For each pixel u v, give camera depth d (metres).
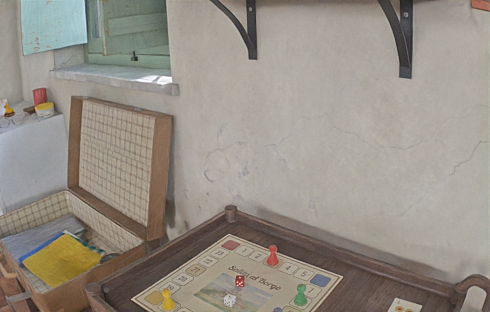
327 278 0.697
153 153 1.062
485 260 0.614
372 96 0.691
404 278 0.665
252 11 0.800
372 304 0.624
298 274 0.713
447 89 0.589
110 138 1.300
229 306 0.639
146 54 1.372
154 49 1.317
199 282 0.703
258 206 0.982
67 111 1.608
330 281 0.688
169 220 1.290
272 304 0.642
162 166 1.096
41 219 1.387
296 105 0.813
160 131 1.062
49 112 1.608
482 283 0.540
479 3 0.484
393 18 0.543
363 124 0.721
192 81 1.002
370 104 0.699
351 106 0.727
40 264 1.147
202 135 1.042
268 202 0.954
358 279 0.691
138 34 1.008
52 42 1.479
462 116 0.584
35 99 1.642
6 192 1.500
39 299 0.884
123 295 0.671
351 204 0.793
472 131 0.578
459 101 0.580
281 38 0.783
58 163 1.679
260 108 0.880
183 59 0.999
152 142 1.144
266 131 0.889
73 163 1.452
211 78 0.953
